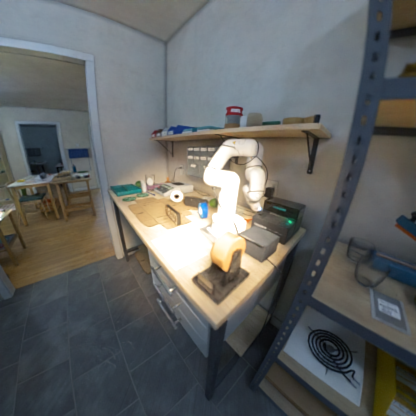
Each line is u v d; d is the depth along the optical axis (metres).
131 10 0.931
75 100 2.923
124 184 1.431
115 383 0.678
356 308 0.337
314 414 0.496
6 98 2.278
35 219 2.417
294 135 0.661
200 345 0.489
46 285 1.217
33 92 2.236
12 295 1.043
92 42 0.985
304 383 0.436
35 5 0.678
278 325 1.018
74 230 2.189
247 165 0.745
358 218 0.591
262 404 0.630
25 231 2.020
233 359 0.741
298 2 0.539
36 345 0.766
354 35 0.449
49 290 1.175
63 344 0.812
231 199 0.600
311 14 0.523
